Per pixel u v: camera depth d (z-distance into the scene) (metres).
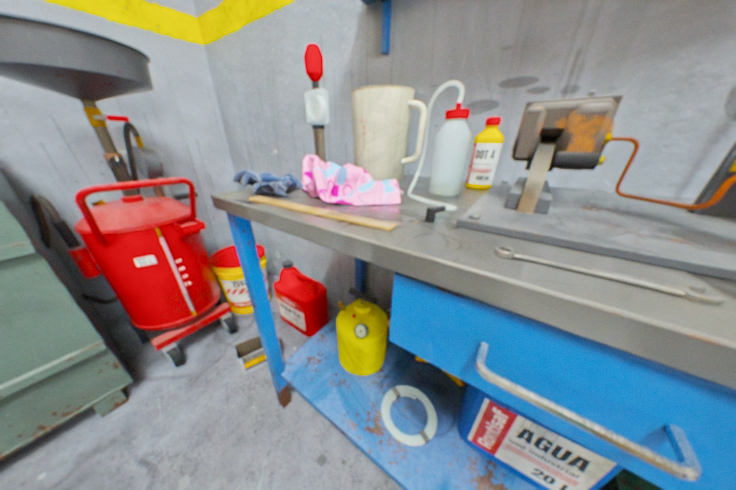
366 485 0.712
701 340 0.148
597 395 0.204
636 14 0.454
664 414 0.180
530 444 0.521
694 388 0.164
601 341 0.181
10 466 0.750
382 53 0.738
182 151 1.354
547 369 0.222
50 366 0.721
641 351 0.168
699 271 0.213
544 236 0.274
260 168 1.413
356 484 0.714
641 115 0.494
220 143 1.504
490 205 0.400
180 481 0.719
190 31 1.242
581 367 0.203
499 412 0.534
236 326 1.322
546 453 0.507
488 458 0.614
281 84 1.065
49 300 0.696
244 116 1.319
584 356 0.198
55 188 1.022
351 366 0.815
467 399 0.627
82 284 1.168
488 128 0.558
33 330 0.687
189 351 1.164
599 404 0.205
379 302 1.212
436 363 0.307
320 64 0.584
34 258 0.653
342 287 1.358
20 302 0.654
